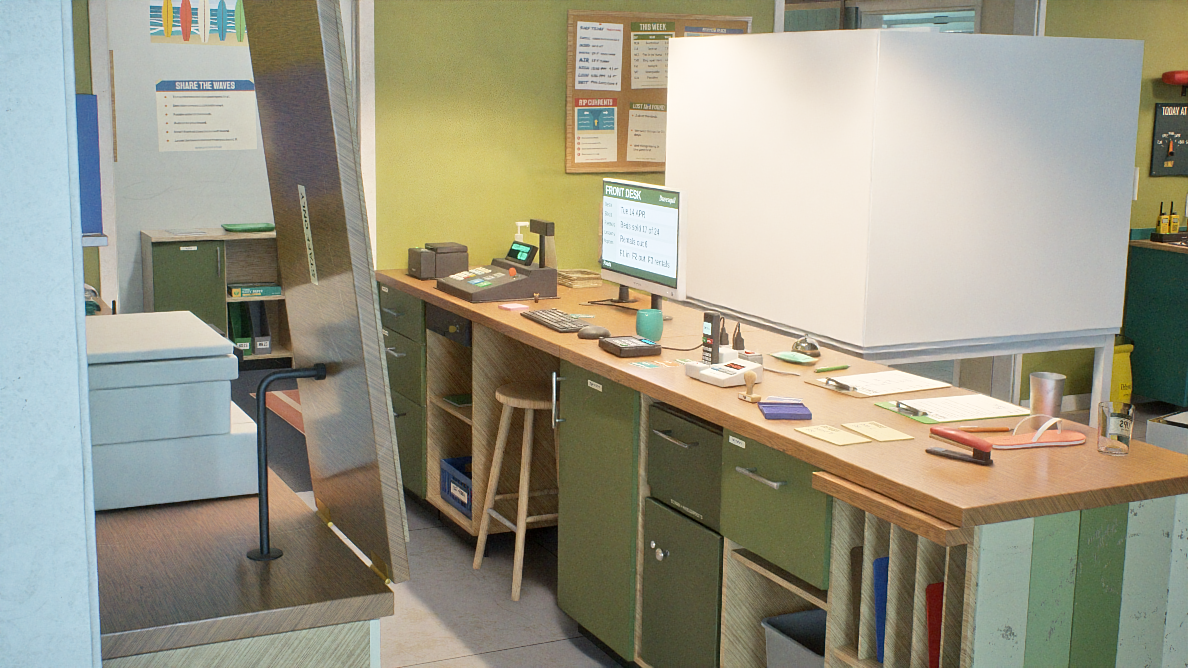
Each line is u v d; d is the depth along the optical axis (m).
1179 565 3.008
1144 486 2.922
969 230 4.489
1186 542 3.006
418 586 4.910
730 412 3.470
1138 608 2.977
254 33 2.401
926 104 4.341
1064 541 2.852
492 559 5.197
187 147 8.361
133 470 2.612
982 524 2.746
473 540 5.311
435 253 5.653
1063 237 4.656
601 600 4.204
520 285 5.151
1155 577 2.985
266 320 8.494
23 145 1.698
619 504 4.059
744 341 4.415
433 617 4.632
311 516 2.603
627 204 4.790
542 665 4.269
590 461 4.211
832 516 3.171
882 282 4.381
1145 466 3.039
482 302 5.076
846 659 3.175
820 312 4.583
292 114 2.276
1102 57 4.602
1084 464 3.047
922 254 4.427
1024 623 2.840
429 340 5.485
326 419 2.443
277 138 2.391
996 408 3.541
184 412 2.635
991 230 4.526
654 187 4.620
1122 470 3.004
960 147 4.422
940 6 7.820
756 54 4.833
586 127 6.195
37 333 1.739
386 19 5.748
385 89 5.793
